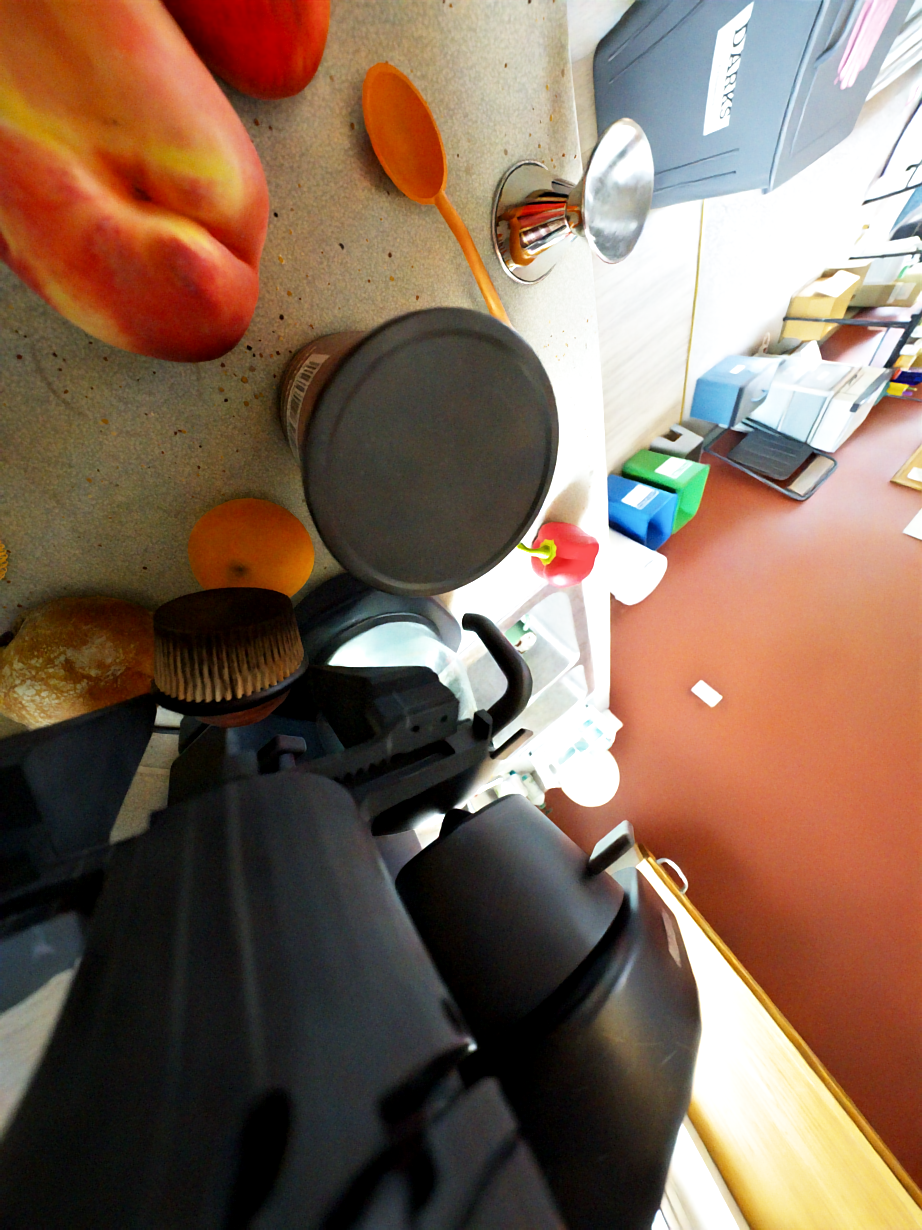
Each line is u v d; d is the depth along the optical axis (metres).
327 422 0.079
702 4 0.532
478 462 0.113
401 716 0.100
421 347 0.081
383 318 0.176
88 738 0.078
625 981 0.094
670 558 1.841
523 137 0.151
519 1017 0.098
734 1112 0.552
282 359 0.164
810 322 1.765
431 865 0.151
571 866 0.148
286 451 0.192
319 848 0.054
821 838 0.991
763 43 0.511
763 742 1.222
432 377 0.087
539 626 0.809
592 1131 0.068
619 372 1.423
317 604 0.238
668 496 1.585
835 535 1.498
